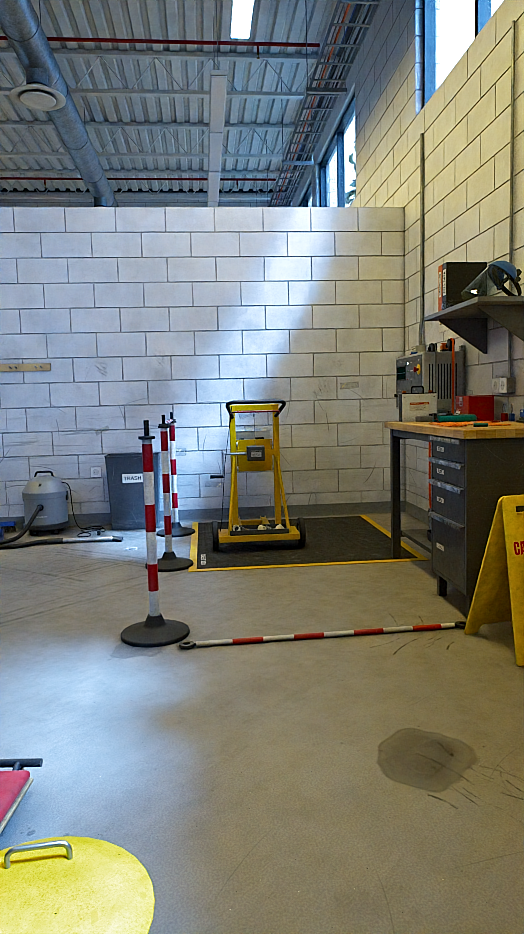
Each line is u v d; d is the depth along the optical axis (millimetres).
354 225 5399
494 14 3700
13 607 3262
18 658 2599
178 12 6682
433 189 4744
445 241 4550
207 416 5440
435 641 2663
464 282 3849
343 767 1771
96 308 5277
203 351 5385
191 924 1252
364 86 6540
